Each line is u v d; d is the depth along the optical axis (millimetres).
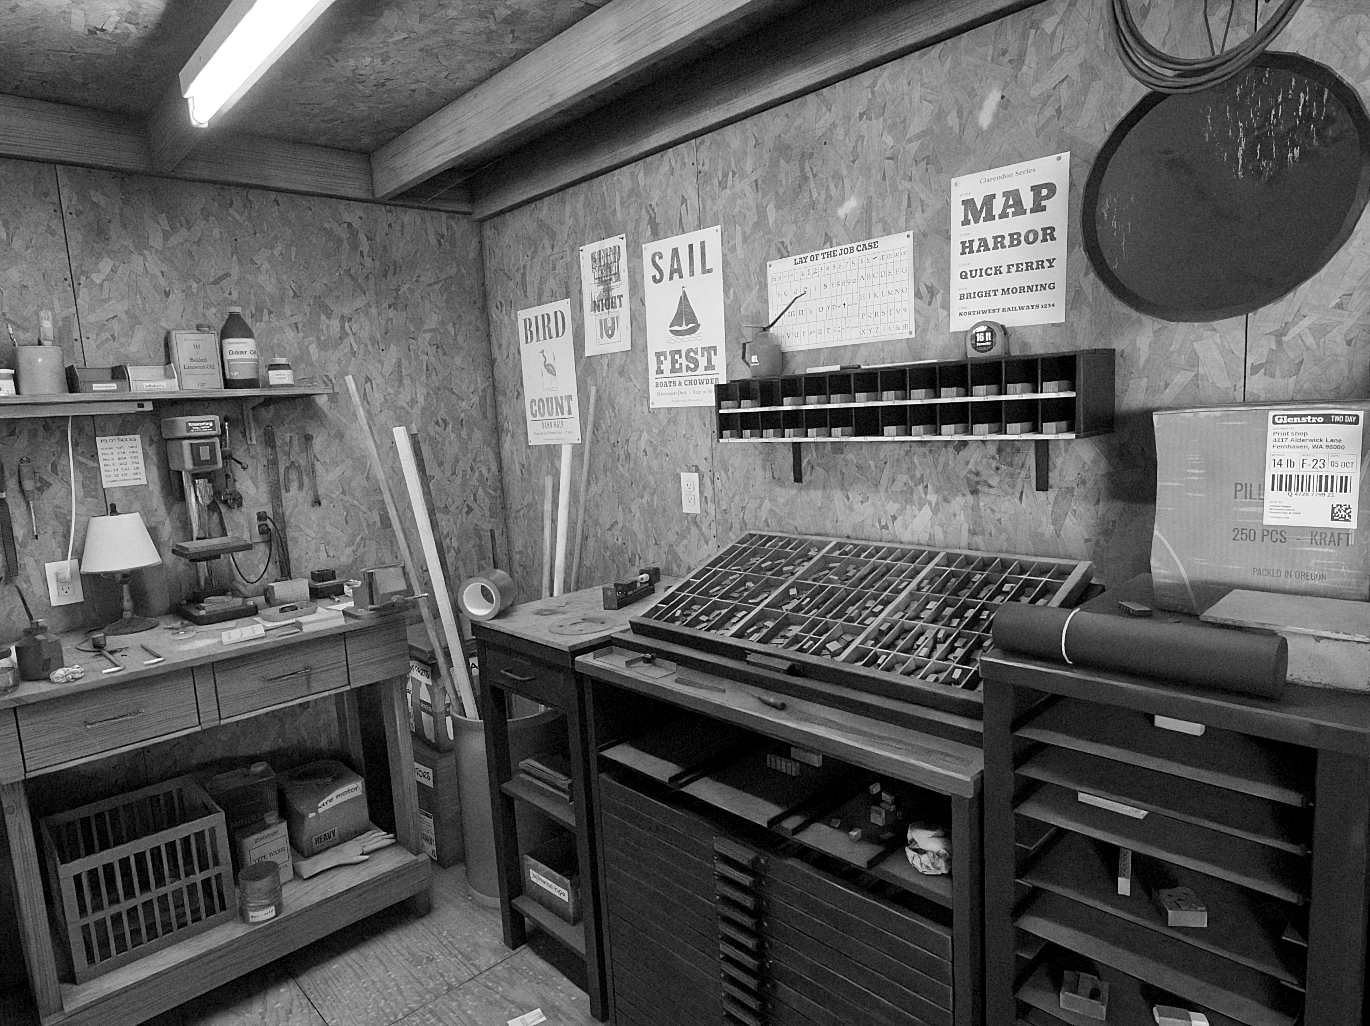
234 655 1908
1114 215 1137
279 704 2011
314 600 2384
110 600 2220
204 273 2351
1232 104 1024
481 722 2289
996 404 1605
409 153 2425
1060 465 1573
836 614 1581
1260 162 1012
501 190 2740
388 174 2537
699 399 2250
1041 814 1047
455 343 2893
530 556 2981
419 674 2623
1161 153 1087
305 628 2020
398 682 2257
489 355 2987
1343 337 1244
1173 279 1096
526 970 2095
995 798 1095
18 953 2147
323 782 2345
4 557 2083
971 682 1286
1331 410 1059
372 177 2617
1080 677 983
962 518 1735
